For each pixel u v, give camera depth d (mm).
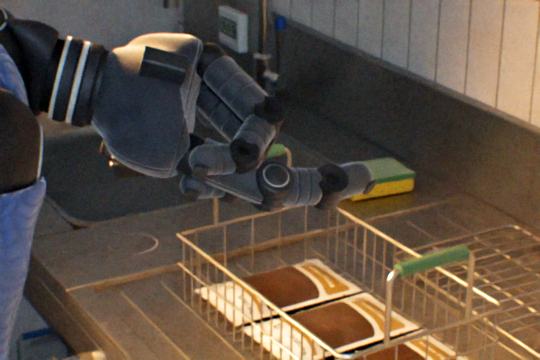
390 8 1833
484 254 1548
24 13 2333
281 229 1598
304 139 1916
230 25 2205
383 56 1873
